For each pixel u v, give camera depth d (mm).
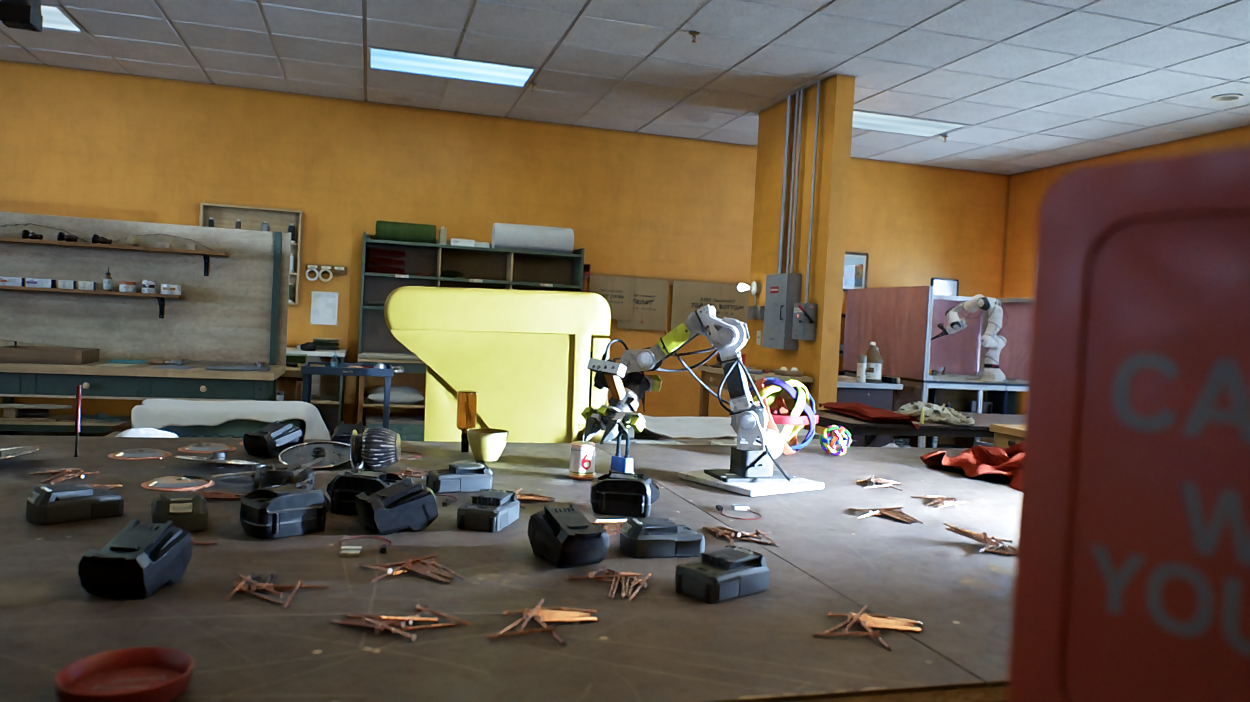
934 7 4849
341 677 851
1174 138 7548
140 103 7281
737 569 1174
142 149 7298
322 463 1948
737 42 5623
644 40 5680
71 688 779
